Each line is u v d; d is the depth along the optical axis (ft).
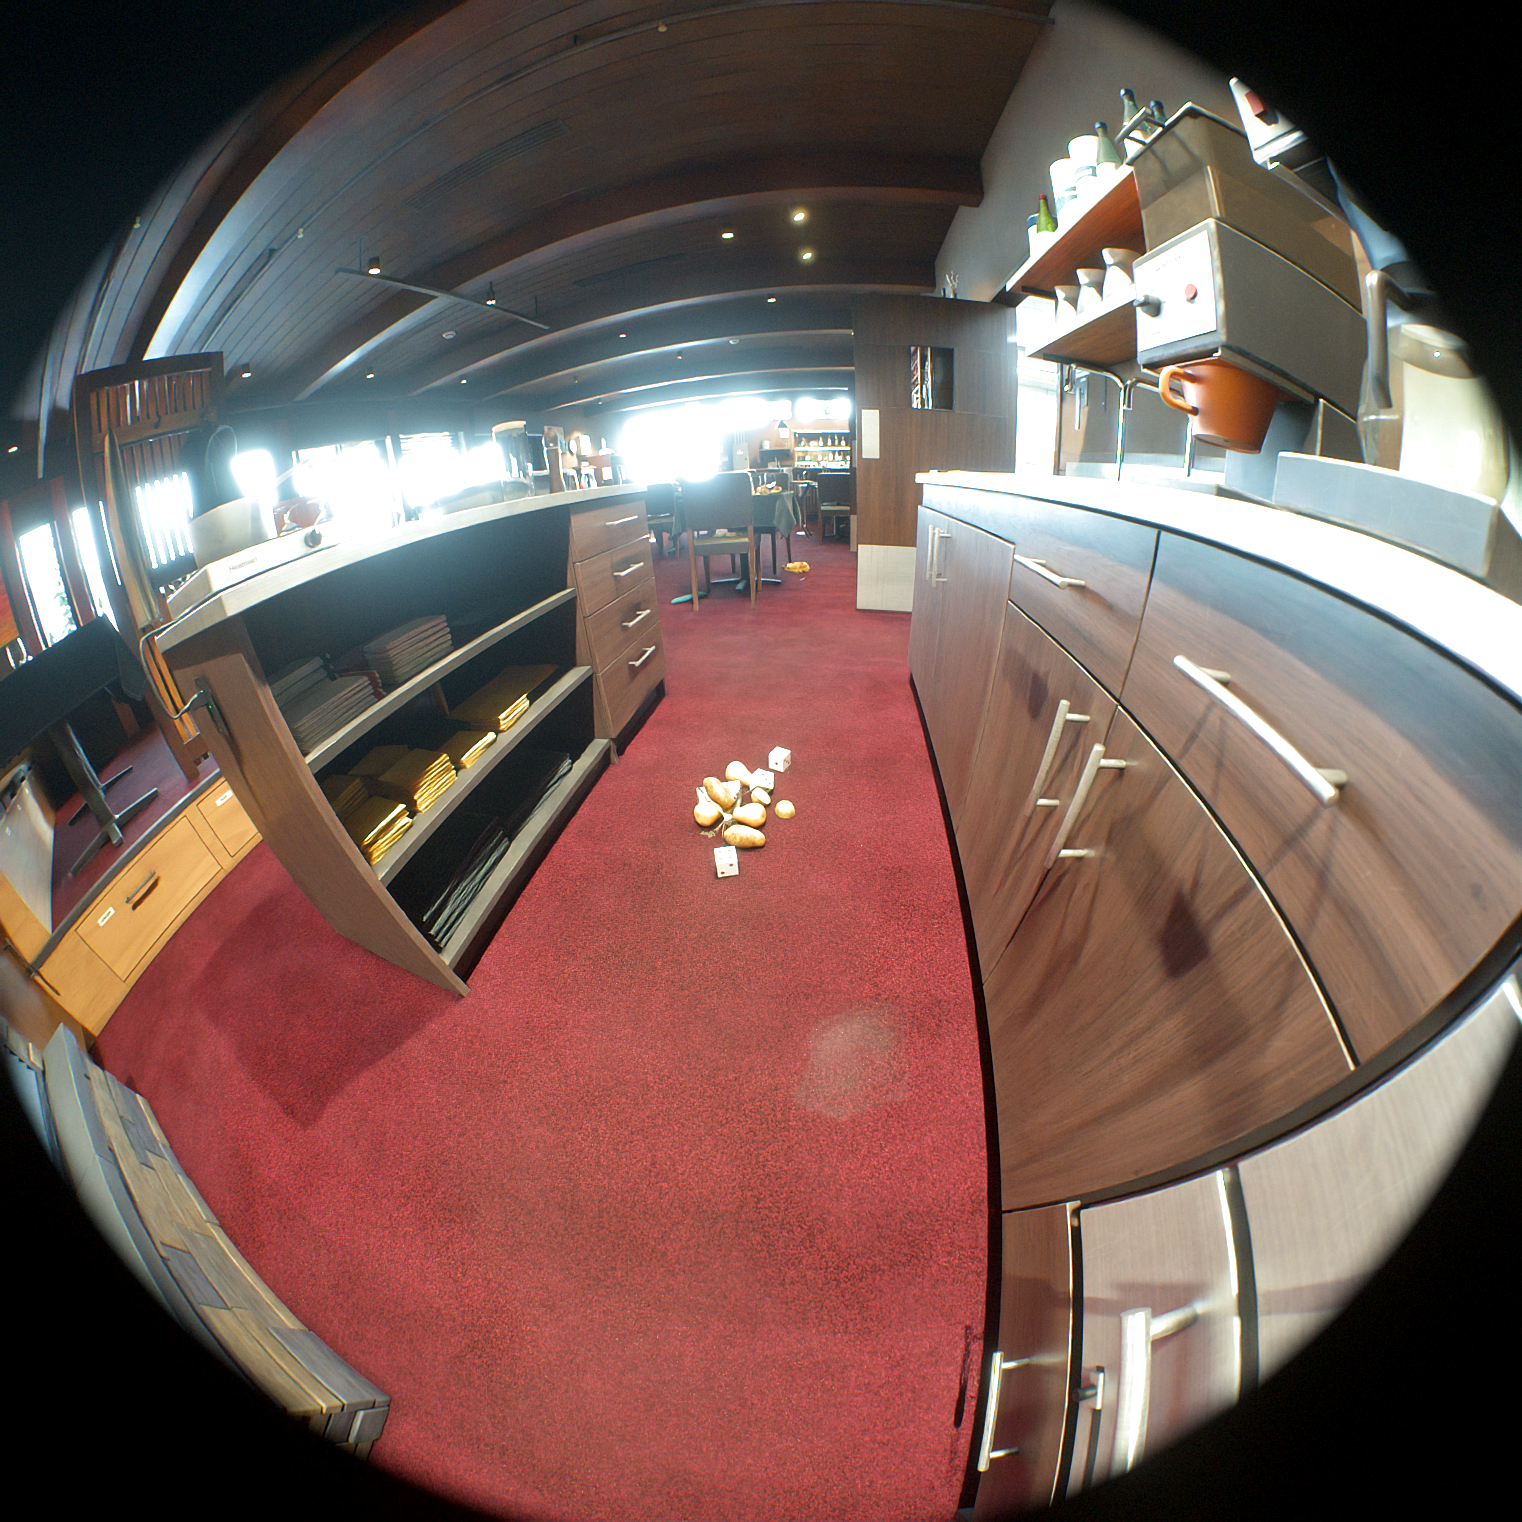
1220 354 0.770
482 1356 0.654
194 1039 1.557
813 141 3.676
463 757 2.947
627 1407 0.577
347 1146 1.469
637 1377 0.738
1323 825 0.434
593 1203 1.561
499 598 3.946
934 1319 0.944
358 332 6.480
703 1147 1.882
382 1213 1.191
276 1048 1.853
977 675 2.997
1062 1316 0.506
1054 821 1.726
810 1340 0.940
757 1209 1.576
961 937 2.945
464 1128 1.810
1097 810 1.379
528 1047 2.349
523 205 4.544
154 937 2.057
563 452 25.749
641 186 4.747
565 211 5.069
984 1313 0.906
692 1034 2.493
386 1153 1.527
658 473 25.971
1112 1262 0.496
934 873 3.491
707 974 2.871
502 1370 0.616
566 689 4.030
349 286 4.679
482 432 18.180
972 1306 0.957
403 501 14.812
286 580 1.303
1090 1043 1.111
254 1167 1.024
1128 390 1.892
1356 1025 0.239
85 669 1.418
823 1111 2.036
